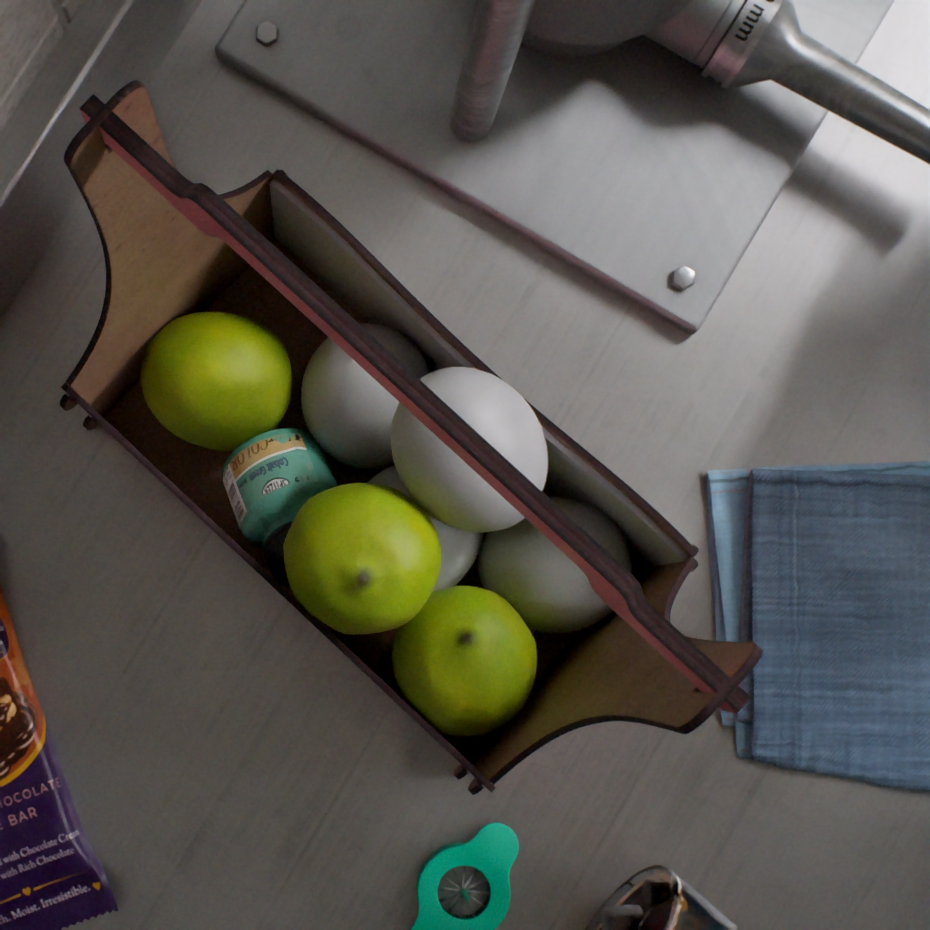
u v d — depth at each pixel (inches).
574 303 31.29
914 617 30.16
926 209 31.34
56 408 31.28
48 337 31.43
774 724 30.01
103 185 20.41
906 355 31.05
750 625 30.30
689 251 30.87
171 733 30.59
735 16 29.15
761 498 30.31
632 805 30.28
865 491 30.25
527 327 31.26
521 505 17.51
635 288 30.82
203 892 30.27
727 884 30.09
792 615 30.21
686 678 19.67
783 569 30.30
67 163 18.88
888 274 31.23
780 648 30.15
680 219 30.94
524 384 31.14
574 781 30.34
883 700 30.01
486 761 27.94
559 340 31.22
